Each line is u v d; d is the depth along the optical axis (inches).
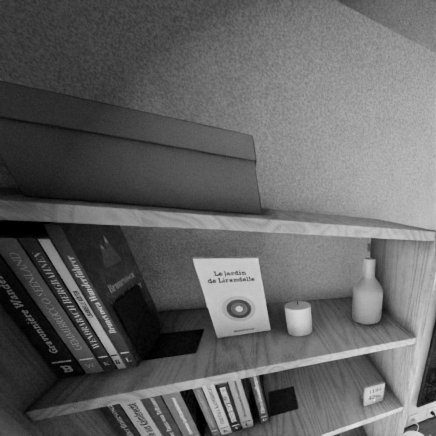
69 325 15.37
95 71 18.17
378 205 33.43
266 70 22.28
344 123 27.05
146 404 21.03
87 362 16.73
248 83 22.15
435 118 31.39
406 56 26.74
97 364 17.06
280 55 22.24
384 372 37.29
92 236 15.70
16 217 10.50
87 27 17.18
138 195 13.89
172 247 25.25
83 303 15.18
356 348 23.86
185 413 23.14
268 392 32.70
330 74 24.50
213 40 20.04
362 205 32.40
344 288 37.24
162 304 27.25
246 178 15.79
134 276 19.96
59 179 12.33
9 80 16.78
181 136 13.47
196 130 13.63
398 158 31.64
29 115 10.99
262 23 20.83
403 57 26.66
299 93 24.10
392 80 27.21
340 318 29.73
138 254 24.27
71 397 15.14
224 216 13.89
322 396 33.19
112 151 12.69
